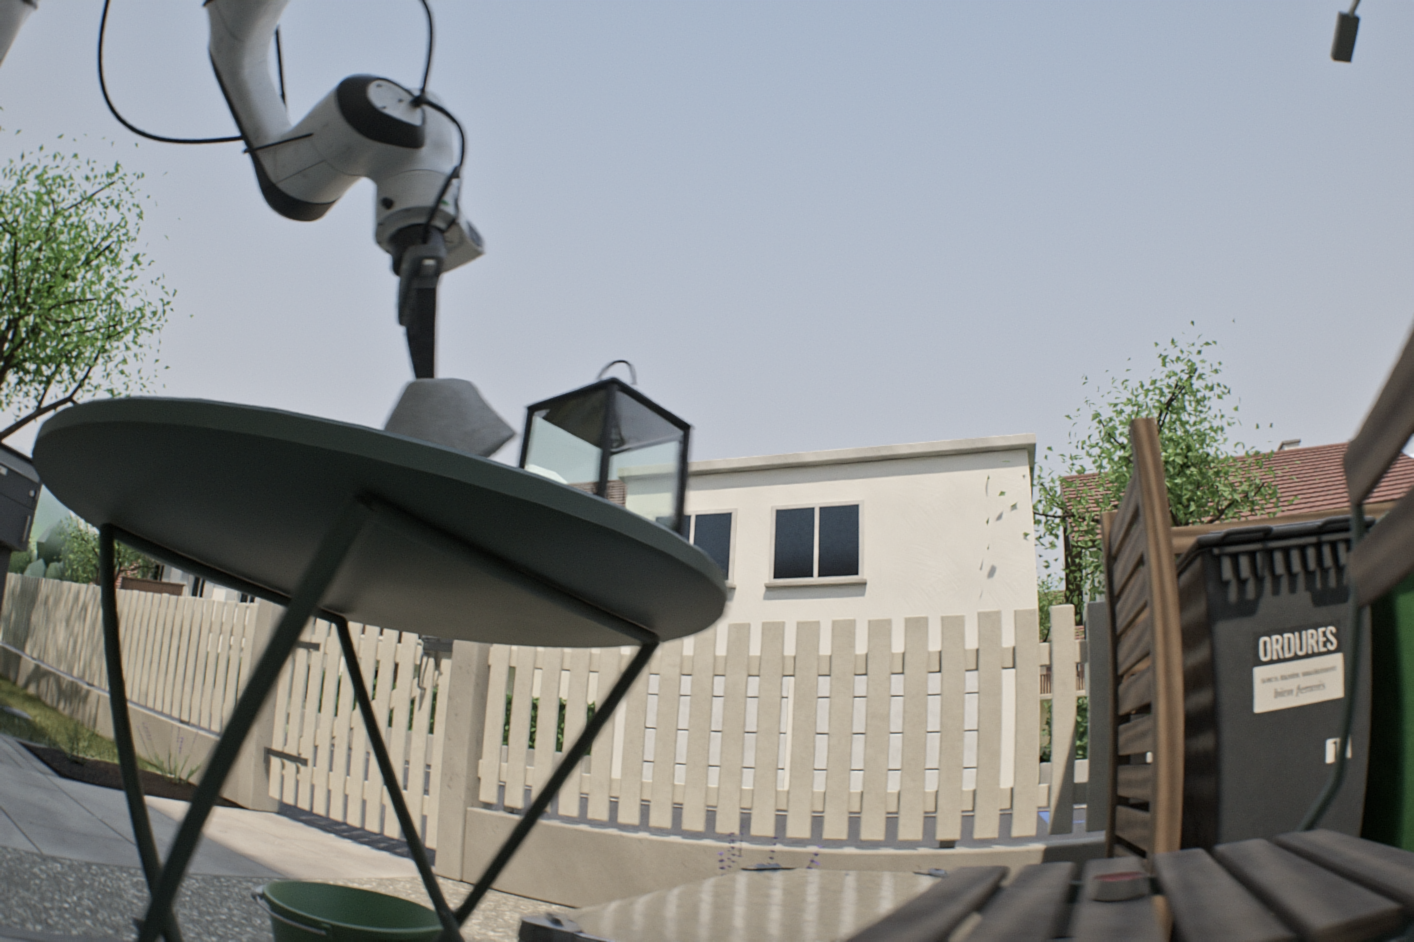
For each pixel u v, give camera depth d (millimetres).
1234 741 1230
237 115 618
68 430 363
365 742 2907
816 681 2376
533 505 424
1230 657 1291
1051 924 354
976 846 2069
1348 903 222
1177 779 1230
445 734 2687
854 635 2392
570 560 520
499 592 642
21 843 1052
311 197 663
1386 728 1145
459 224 711
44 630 4374
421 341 643
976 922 384
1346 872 293
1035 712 2098
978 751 2116
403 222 670
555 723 2625
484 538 485
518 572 543
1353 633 511
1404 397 403
